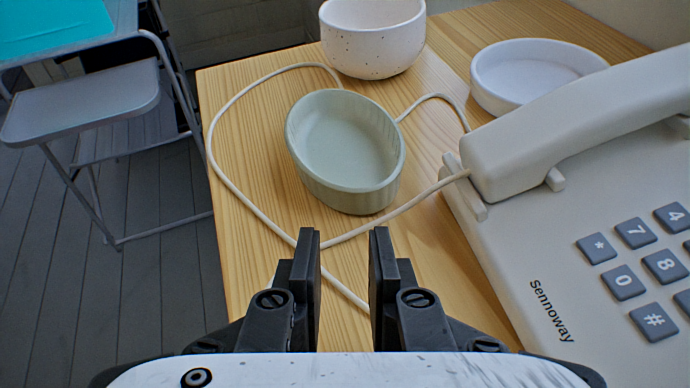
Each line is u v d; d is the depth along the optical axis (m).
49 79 2.203
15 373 1.201
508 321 0.251
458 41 0.499
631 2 0.463
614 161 0.269
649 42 0.456
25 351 1.249
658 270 0.216
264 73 0.487
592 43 0.469
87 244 1.533
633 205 0.246
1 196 1.772
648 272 0.220
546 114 0.266
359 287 0.277
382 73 0.427
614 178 0.261
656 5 0.437
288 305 0.116
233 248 0.310
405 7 0.464
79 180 1.798
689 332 0.196
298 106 0.380
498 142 0.269
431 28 0.529
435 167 0.351
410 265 0.147
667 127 0.272
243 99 0.452
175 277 1.394
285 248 0.306
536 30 0.502
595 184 0.263
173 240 1.509
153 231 1.489
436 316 0.111
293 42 2.488
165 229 1.499
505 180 0.261
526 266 0.245
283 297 0.123
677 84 0.247
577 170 0.274
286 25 2.420
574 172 0.274
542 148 0.254
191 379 0.080
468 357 0.087
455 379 0.080
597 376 0.100
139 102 0.966
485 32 0.509
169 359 0.087
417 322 0.108
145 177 1.770
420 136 0.381
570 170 0.276
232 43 2.382
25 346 1.260
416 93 0.430
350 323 0.260
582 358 0.205
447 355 0.087
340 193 0.305
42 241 1.564
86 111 0.962
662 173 0.253
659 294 0.211
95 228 1.587
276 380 0.080
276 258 0.300
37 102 1.015
